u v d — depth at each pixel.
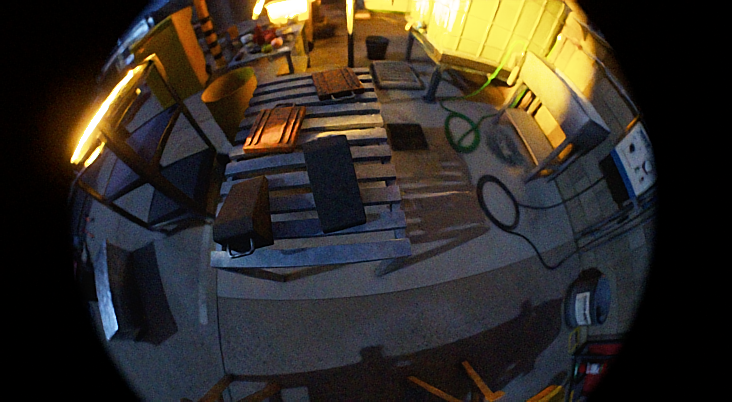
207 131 1.541
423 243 1.171
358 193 0.521
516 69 1.053
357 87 0.766
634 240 0.475
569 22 0.526
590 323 0.633
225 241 0.409
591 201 0.986
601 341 0.561
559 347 0.801
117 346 0.528
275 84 0.865
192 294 0.956
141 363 0.578
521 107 1.711
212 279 1.016
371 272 1.096
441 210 1.263
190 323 0.869
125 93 0.313
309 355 0.887
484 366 0.839
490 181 1.378
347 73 0.818
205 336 0.852
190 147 1.462
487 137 1.581
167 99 1.684
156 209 0.984
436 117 1.635
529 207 1.291
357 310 1.007
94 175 1.364
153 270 0.972
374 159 0.664
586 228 1.051
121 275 0.742
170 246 1.071
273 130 0.654
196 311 0.913
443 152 1.464
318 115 0.746
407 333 0.956
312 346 0.911
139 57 0.868
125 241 1.021
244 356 0.840
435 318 0.990
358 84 0.769
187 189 1.057
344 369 0.862
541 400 0.265
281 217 1.210
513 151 1.537
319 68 1.949
